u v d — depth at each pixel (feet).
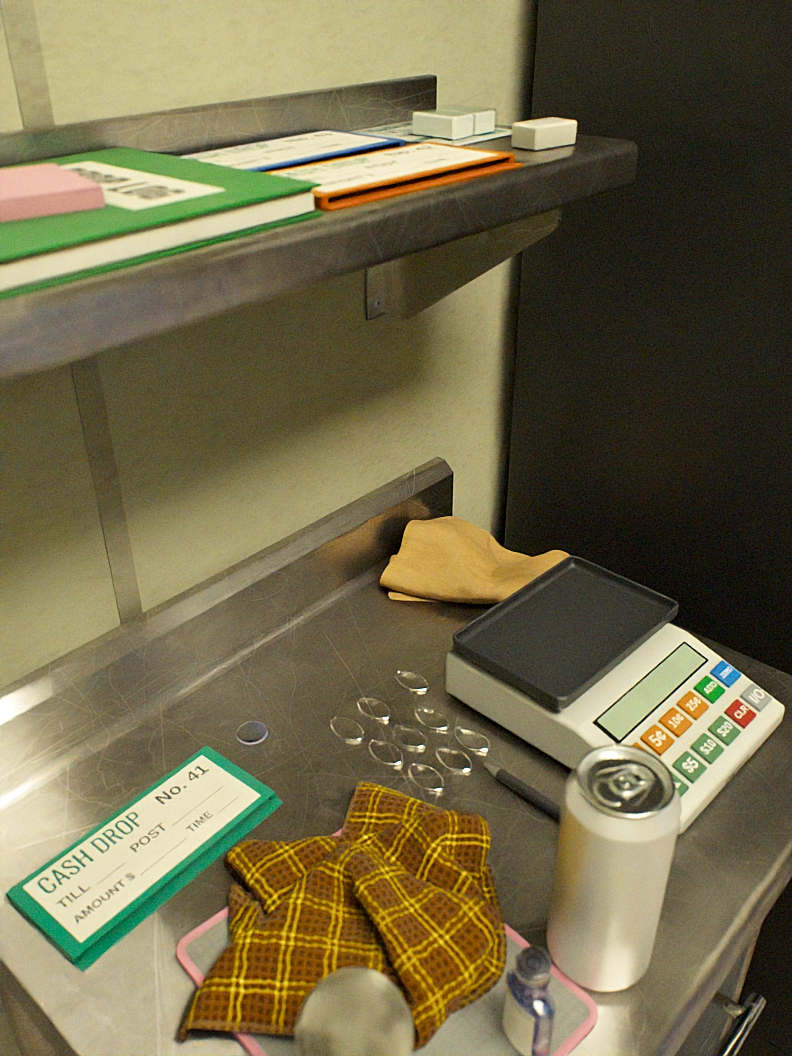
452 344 3.347
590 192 2.340
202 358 2.539
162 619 2.633
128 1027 1.887
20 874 2.205
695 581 3.338
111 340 1.474
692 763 2.345
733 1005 2.276
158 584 2.703
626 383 3.213
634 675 2.539
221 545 2.837
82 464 2.373
